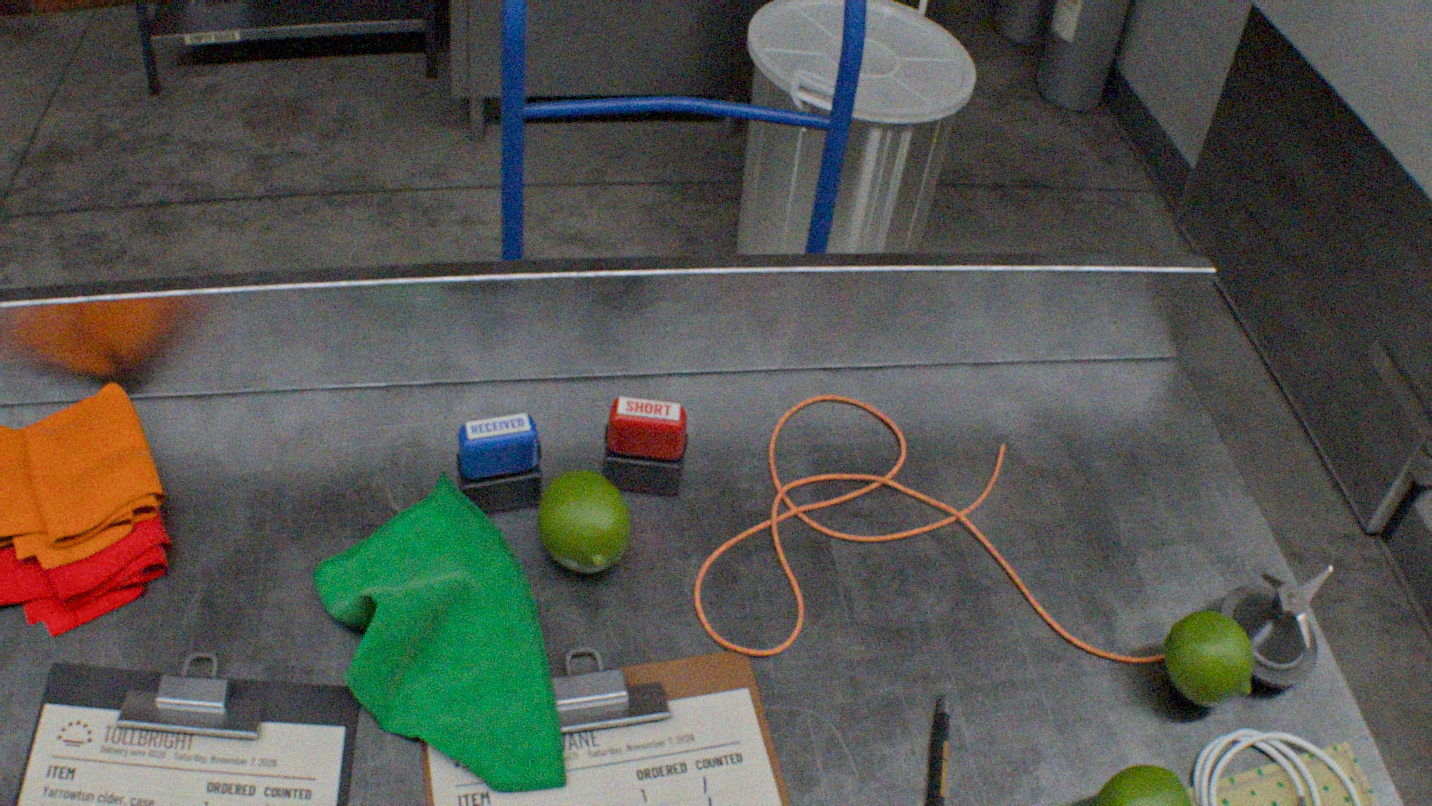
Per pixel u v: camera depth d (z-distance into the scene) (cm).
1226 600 83.2
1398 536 213.0
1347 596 206.6
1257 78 244.8
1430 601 203.0
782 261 91.7
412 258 247.0
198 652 74.1
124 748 68.1
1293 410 242.7
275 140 273.6
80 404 85.5
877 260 93.1
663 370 96.1
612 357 94.3
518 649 76.6
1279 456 231.9
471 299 88.1
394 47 308.0
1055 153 303.7
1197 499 92.8
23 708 69.1
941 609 82.9
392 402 91.5
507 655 76.5
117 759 67.5
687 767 72.2
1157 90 298.6
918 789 72.9
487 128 283.5
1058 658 80.7
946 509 88.7
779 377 97.7
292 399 90.7
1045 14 337.3
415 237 251.9
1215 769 74.6
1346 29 212.1
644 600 81.2
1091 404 99.4
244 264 241.1
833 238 228.9
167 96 284.7
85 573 75.1
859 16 113.8
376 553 80.9
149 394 88.8
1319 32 221.0
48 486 76.8
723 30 262.9
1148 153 305.7
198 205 253.9
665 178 275.3
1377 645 198.8
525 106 117.4
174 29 277.5
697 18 259.9
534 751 71.1
